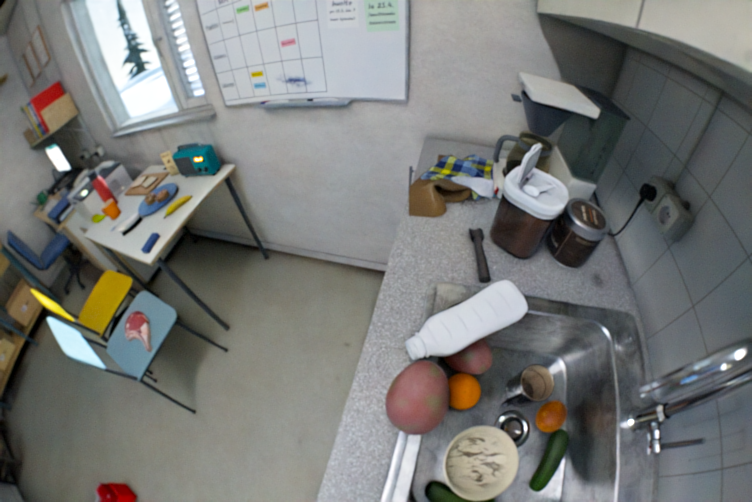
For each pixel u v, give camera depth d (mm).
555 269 543
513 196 475
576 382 492
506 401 501
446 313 443
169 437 991
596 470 313
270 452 1015
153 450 925
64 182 1353
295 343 1384
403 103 858
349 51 731
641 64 410
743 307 175
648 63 381
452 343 408
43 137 925
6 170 895
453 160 759
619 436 303
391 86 805
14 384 857
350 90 846
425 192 704
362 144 1031
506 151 870
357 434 361
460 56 680
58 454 690
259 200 1446
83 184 1154
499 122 817
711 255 260
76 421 893
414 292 522
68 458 707
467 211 665
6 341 850
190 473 889
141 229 954
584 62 556
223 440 1028
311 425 1112
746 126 151
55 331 523
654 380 175
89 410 971
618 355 399
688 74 261
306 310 1512
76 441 807
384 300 513
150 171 1314
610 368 396
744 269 182
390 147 1014
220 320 1350
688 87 271
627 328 427
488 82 721
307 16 647
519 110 760
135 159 1391
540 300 492
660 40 139
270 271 1695
